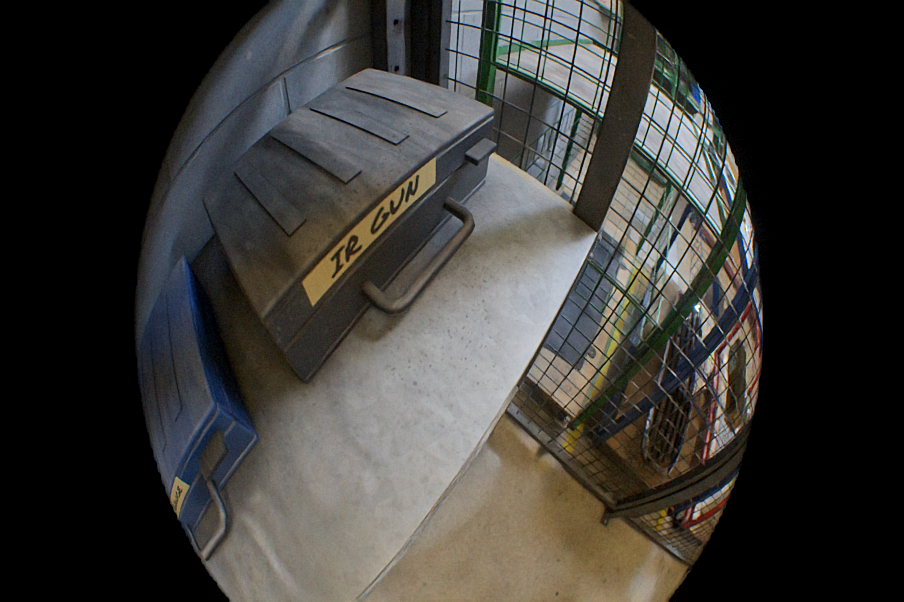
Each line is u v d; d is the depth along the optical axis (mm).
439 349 239
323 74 320
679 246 1675
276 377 219
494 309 257
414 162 207
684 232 1770
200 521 142
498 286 267
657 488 638
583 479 910
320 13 238
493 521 954
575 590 807
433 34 372
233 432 161
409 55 423
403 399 220
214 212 188
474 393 224
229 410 163
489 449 1073
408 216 233
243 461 184
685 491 505
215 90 174
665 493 591
